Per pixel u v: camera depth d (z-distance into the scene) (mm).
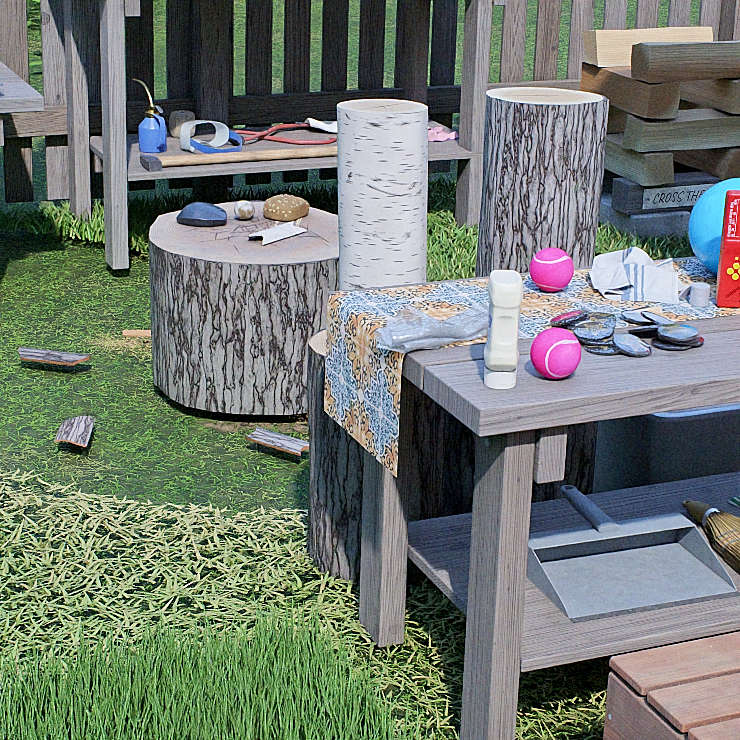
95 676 2465
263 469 3408
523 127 2743
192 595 2809
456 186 5471
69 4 4719
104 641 2664
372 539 2651
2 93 4266
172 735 2267
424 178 2703
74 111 4813
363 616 2723
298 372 3594
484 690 2326
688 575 2566
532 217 2785
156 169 4547
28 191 5045
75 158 4858
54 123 4970
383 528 2606
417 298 2541
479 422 2124
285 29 5197
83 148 4858
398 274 2709
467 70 4854
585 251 2855
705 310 2524
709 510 2717
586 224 2837
